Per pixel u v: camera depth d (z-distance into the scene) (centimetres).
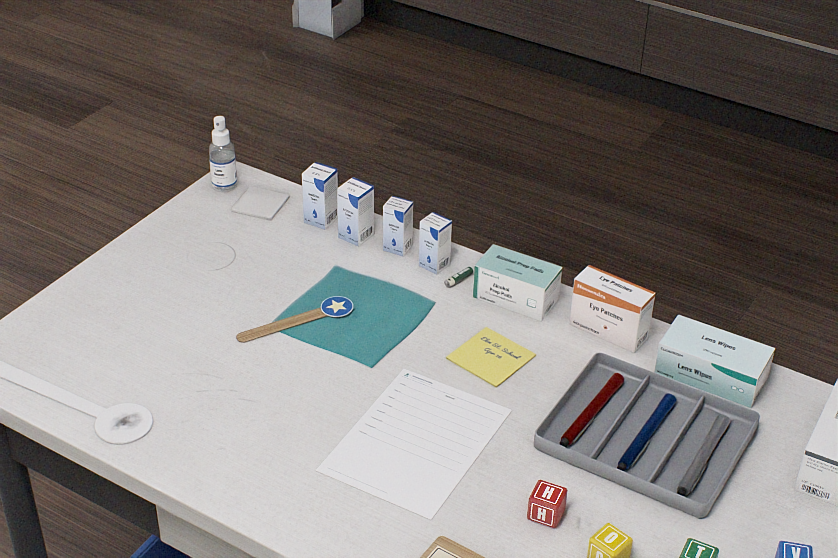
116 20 390.4
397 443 144.7
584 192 322.7
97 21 389.6
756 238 308.8
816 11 315.3
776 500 139.2
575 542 134.0
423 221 166.2
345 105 353.7
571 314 160.7
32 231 305.1
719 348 151.7
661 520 136.6
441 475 141.0
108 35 382.8
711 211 317.3
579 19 351.7
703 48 336.4
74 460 145.1
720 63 336.0
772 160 336.2
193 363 154.6
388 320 161.5
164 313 161.8
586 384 152.5
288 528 134.7
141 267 169.1
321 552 132.3
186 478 140.0
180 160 330.5
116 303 163.1
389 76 366.9
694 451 144.2
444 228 165.8
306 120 347.1
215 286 166.2
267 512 136.4
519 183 325.3
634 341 156.7
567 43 357.6
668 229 311.0
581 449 144.1
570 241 306.4
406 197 319.4
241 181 185.3
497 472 141.6
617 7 343.7
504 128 346.0
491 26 368.1
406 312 162.8
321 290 165.9
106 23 388.7
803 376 155.0
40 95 354.6
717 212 317.1
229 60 372.3
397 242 171.1
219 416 147.6
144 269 168.7
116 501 152.3
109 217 310.2
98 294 164.5
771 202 321.0
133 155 331.8
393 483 139.9
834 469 136.3
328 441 144.8
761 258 302.6
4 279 290.7
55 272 293.0
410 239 172.7
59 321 160.2
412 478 140.5
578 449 144.0
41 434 146.1
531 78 367.6
